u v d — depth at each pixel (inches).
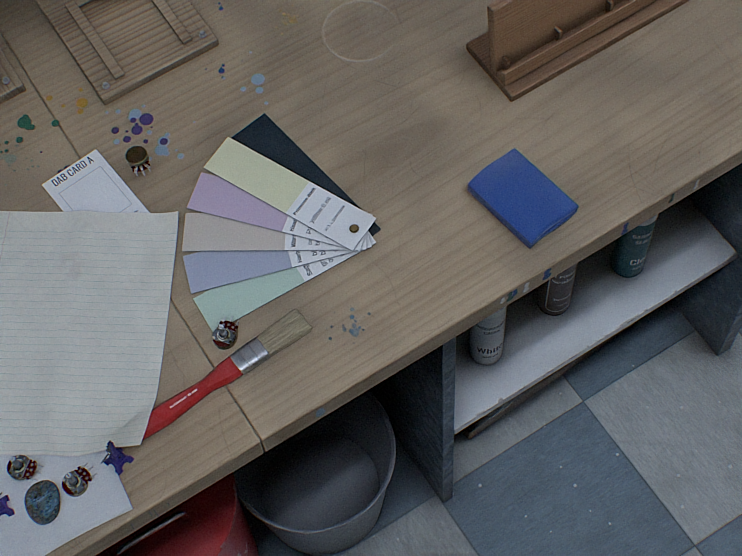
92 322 55.19
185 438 52.72
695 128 57.89
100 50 60.66
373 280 55.41
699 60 59.47
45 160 58.91
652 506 86.72
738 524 85.90
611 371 91.07
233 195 57.15
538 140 58.04
